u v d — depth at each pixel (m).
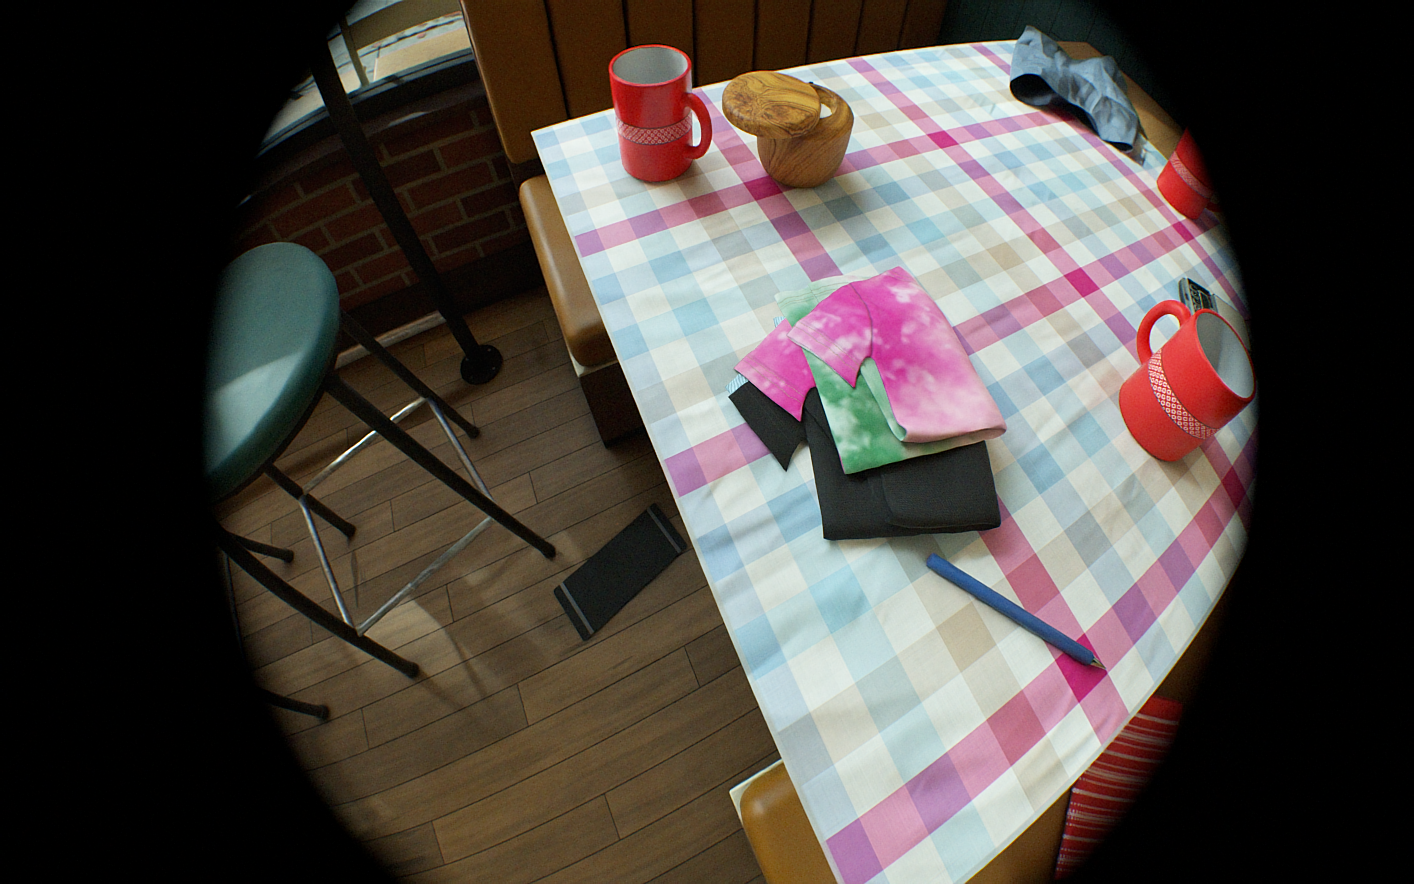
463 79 0.935
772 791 0.485
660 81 0.467
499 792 0.829
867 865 0.235
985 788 0.253
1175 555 0.321
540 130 0.524
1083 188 0.531
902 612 0.300
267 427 0.427
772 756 0.887
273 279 0.507
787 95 0.430
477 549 1.043
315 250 0.989
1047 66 0.607
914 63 0.646
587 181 0.482
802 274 0.432
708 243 0.446
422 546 1.038
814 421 0.349
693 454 0.345
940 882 0.230
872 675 0.282
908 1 1.020
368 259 1.082
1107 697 0.276
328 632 0.933
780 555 0.314
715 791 0.855
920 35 1.095
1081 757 0.259
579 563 1.042
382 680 0.901
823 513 0.320
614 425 1.036
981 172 0.526
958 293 0.432
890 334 0.369
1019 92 0.632
